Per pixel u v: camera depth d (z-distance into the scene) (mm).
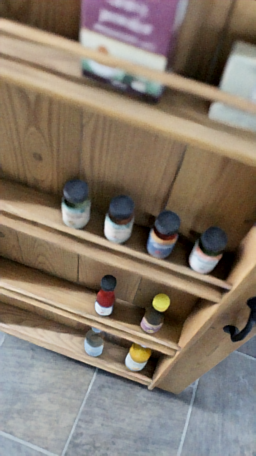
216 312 674
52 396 1547
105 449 1475
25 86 397
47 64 409
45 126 568
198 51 407
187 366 1268
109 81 397
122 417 1543
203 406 1610
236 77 357
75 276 965
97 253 653
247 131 398
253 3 355
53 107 533
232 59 344
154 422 1550
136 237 681
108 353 1282
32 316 1312
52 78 398
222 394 1647
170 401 1602
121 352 1290
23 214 611
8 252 973
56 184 676
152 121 385
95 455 1460
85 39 369
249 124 395
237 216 597
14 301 1277
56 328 1302
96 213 696
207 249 588
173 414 1577
